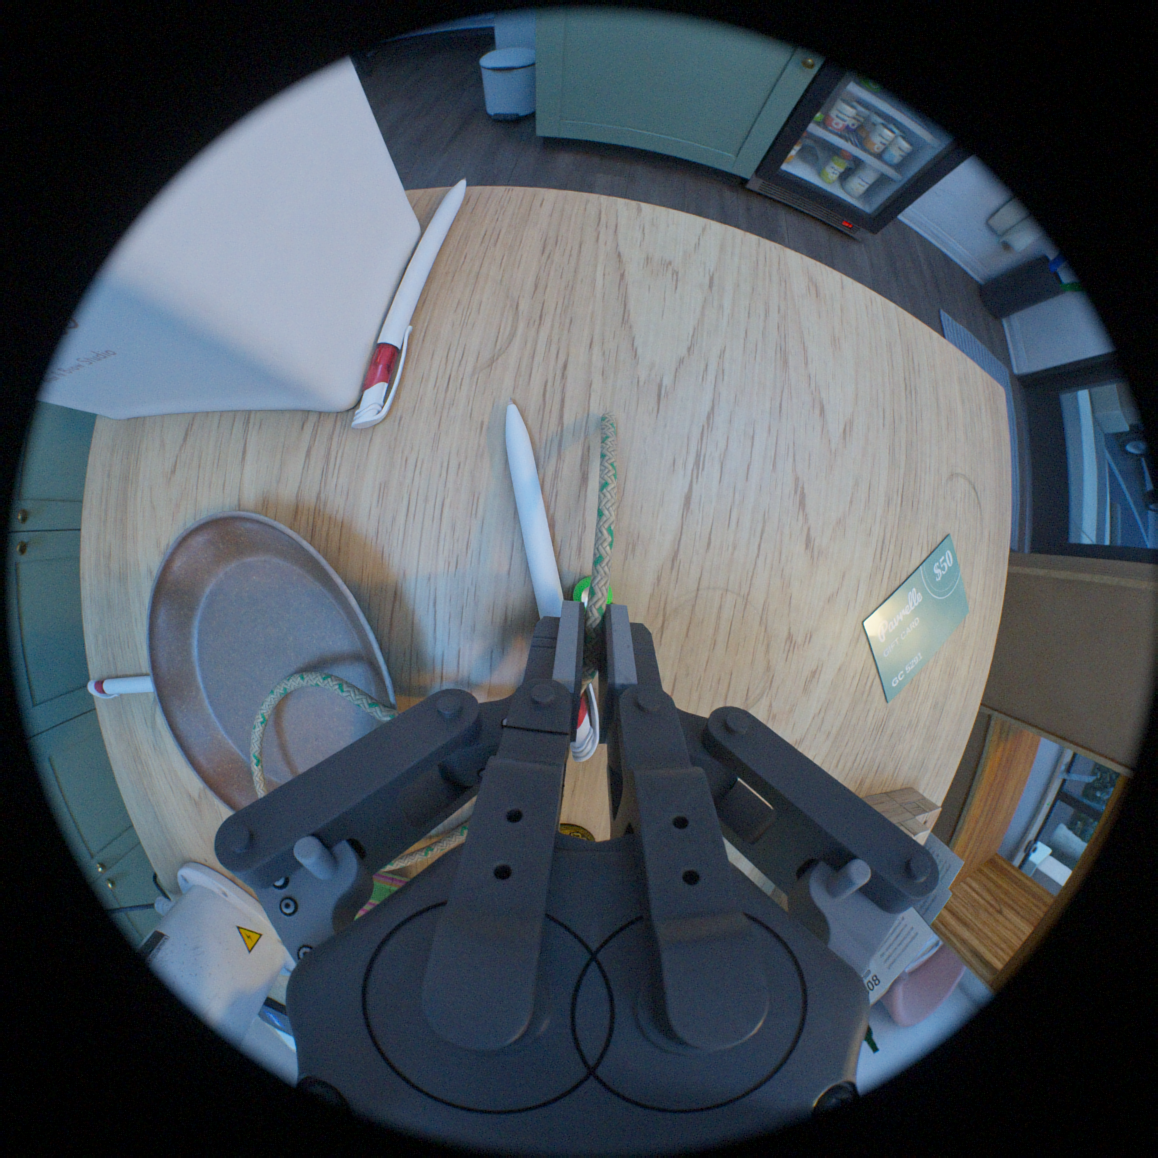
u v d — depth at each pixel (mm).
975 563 162
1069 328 545
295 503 133
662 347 138
